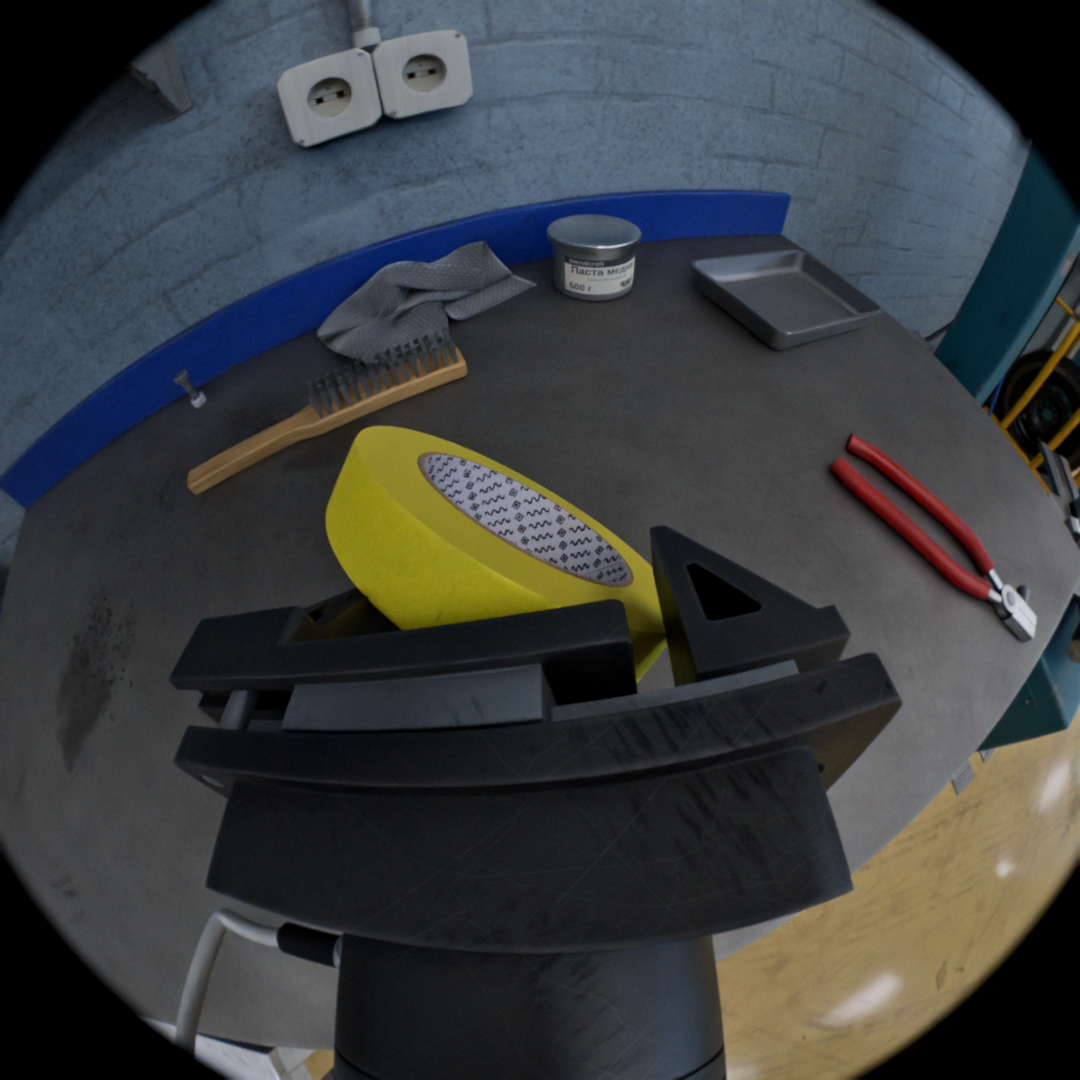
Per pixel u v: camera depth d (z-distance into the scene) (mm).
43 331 234
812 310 399
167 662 238
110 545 293
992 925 470
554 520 182
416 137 306
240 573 272
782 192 473
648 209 435
